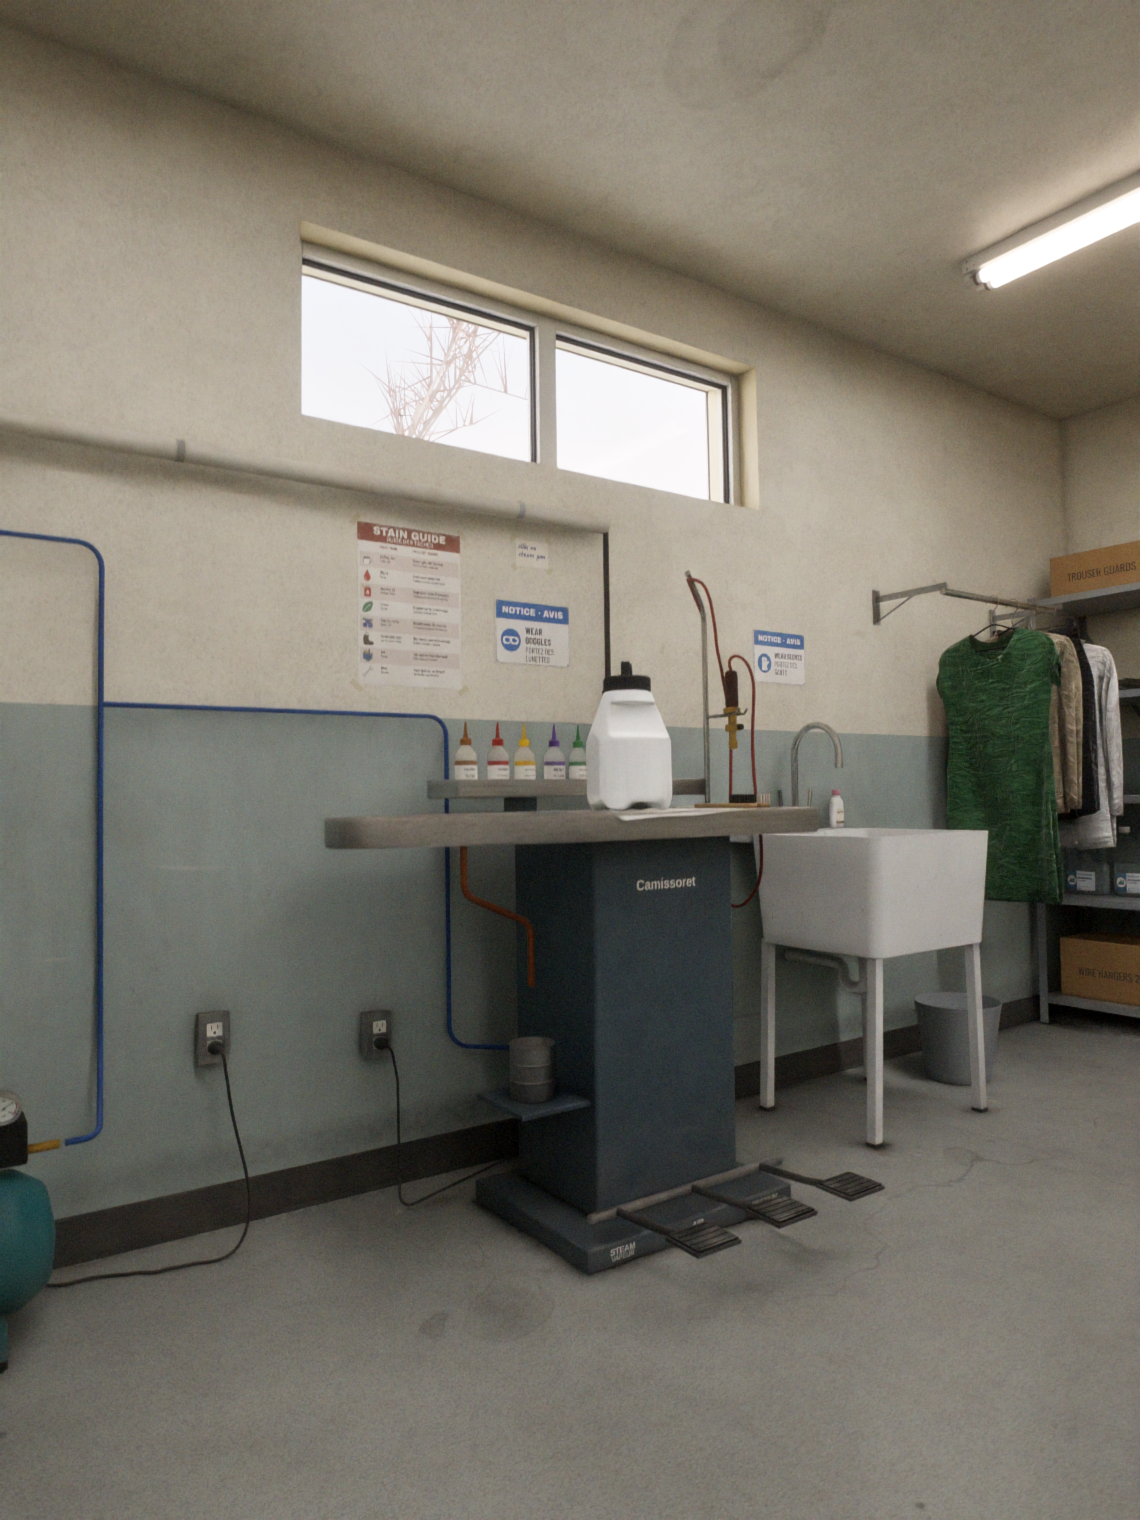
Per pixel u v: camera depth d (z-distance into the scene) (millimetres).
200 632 2272
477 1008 2642
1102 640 4313
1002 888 3511
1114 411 4274
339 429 2485
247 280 2366
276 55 2193
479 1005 2646
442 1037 2580
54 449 2111
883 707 3660
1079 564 4043
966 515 4015
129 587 2188
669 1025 2267
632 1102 2197
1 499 2050
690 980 2308
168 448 2168
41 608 2085
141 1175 2150
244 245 2365
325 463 2461
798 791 3382
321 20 2095
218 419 2314
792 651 3390
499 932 2690
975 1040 2974
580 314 2962
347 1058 2430
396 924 2519
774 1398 1572
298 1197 2342
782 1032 3291
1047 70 2267
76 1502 1348
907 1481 1371
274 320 2400
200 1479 1396
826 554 3515
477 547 2700
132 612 2189
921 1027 3344
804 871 2894
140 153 2234
